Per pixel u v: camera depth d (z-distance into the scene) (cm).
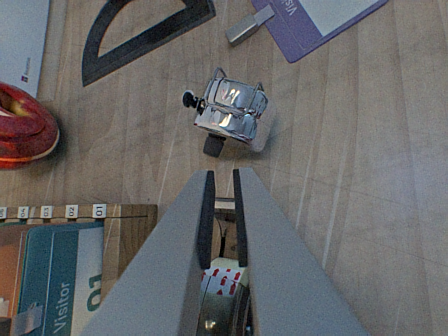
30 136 20.5
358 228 14.3
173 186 19.3
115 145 22.0
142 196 20.3
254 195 5.8
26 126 20.0
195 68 19.9
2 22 24.0
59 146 24.8
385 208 14.0
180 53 20.6
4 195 27.0
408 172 13.8
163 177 19.7
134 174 20.8
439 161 13.3
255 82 17.8
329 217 15.0
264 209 5.2
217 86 13.4
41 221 18.4
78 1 26.4
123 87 22.6
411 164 13.8
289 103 16.7
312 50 16.5
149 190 20.1
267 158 16.8
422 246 13.1
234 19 19.1
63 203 23.6
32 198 25.3
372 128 14.7
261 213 5.1
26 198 25.6
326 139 15.6
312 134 15.9
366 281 13.9
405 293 13.2
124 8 23.8
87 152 23.2
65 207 17.7
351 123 15.2
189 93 14.0
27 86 25.7
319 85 16.1
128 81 22.4
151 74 21.5
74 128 24.3
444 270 12.7
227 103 13.0
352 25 15.8
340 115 15.4
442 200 13.1
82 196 22.8
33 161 21.8
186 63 20.3
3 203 26.8
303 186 15.7
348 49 15.8
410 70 14.4
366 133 14.8
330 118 15.6
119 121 22.2
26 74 25.6
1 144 18.8
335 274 14.5
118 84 22.8
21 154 20.4
